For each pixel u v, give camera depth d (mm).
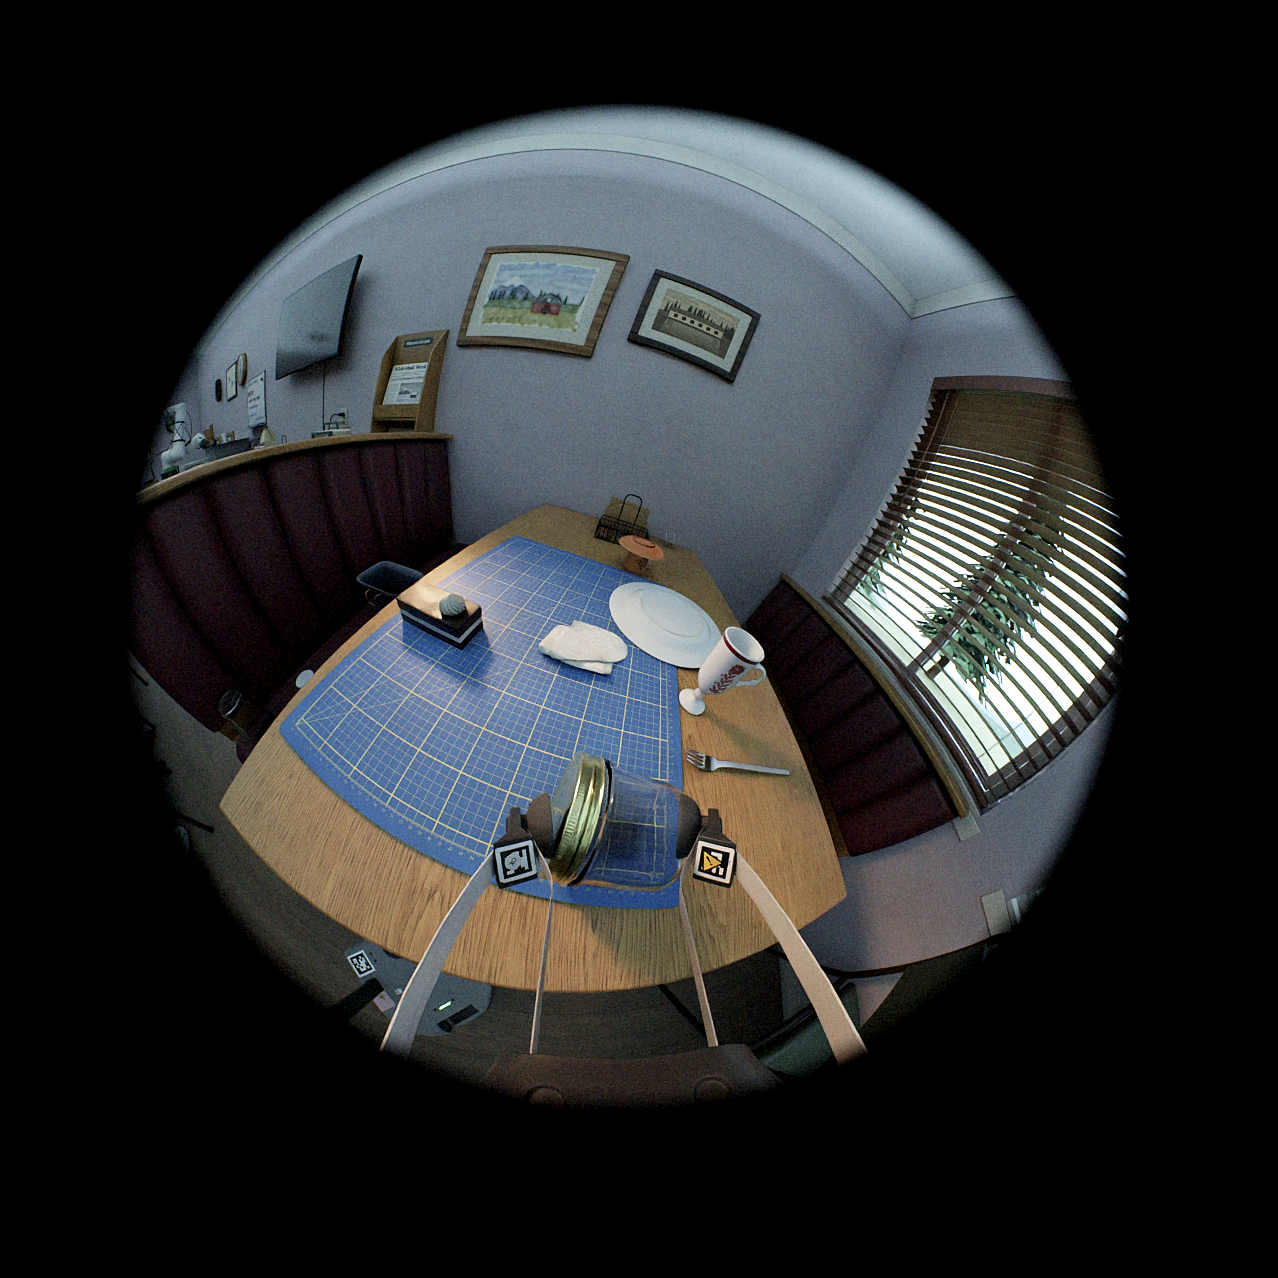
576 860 82
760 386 584
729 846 66
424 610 228
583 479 860
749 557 1035
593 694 276
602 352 556
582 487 880
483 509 926
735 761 252
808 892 110
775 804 207
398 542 620
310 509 257
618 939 80
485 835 120
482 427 706
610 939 79
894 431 457
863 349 355
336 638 378
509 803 149
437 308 336
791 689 791
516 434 738
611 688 293
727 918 98
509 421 703
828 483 769
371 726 137
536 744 203
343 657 166
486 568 406
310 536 278
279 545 195
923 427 330
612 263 312
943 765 199
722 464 795
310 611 311
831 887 108
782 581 1048
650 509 930
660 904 108
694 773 228
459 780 146
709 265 295
